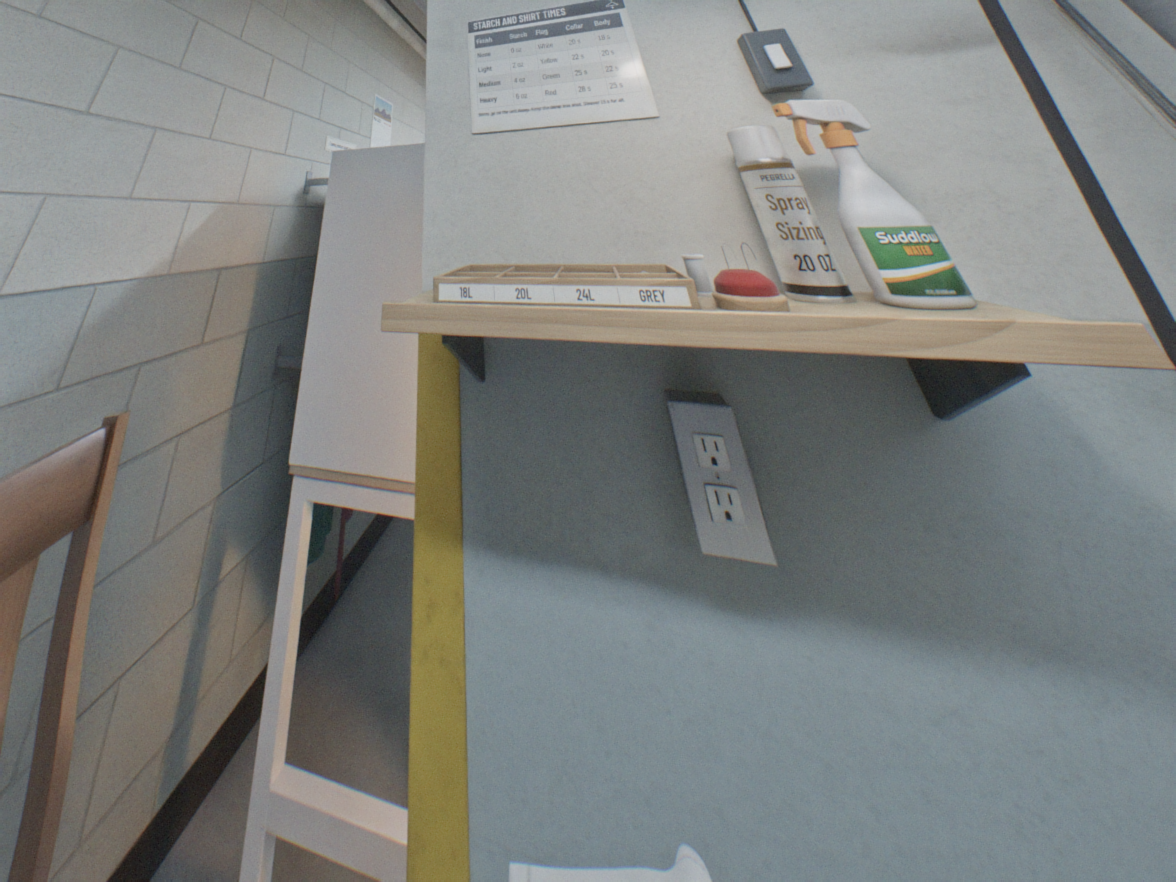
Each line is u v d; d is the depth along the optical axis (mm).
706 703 377
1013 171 490
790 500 420
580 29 763
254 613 1222
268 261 1514
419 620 455
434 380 561
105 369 977
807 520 411
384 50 2837
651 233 572
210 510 1153
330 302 1293
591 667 407
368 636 1402
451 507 492
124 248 1062
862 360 453
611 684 398
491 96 751
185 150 1275
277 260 1557
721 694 377
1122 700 322
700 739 369
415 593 466
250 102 1569
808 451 433
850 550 394
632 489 458
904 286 397
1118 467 372
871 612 374
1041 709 330
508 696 414
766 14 675
